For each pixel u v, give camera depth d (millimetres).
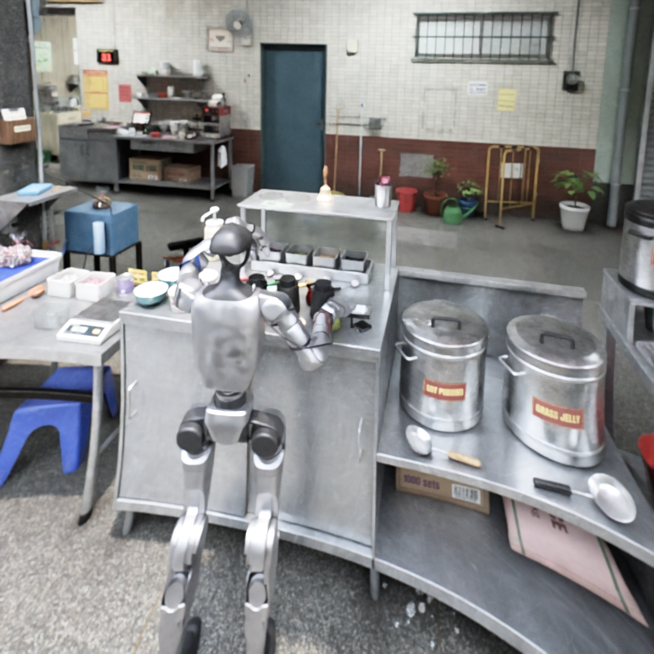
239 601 1736
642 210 1788
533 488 1563
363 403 1659
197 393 1783
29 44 3050
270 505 1511
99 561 1881
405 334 1811
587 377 1607
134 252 4462
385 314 1820
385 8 5928
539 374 1639
